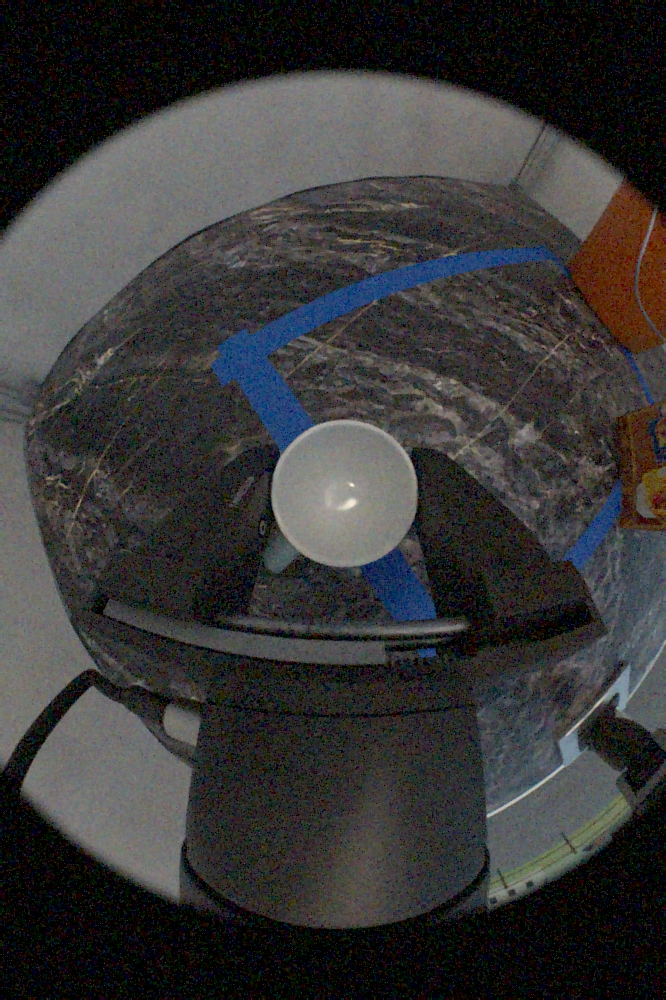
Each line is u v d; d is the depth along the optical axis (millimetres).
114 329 158
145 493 154
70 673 113
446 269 158
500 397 155
